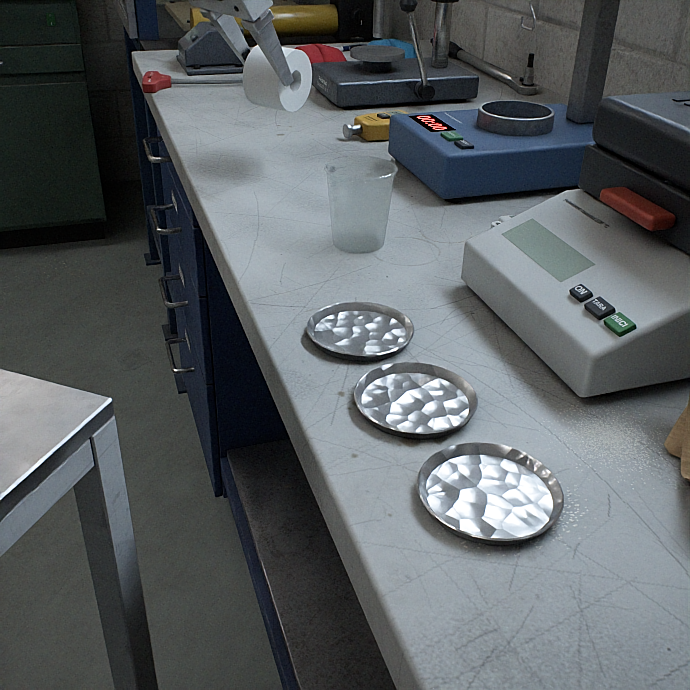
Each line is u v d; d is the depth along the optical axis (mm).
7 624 1484
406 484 498
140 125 2595
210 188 951
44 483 528
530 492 491
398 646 399
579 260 636
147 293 2643
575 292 601
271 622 1244
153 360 2286
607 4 929
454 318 685
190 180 977
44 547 1653
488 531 461
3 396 579
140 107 2567
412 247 813
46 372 2221
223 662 1422
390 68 1324
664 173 611
